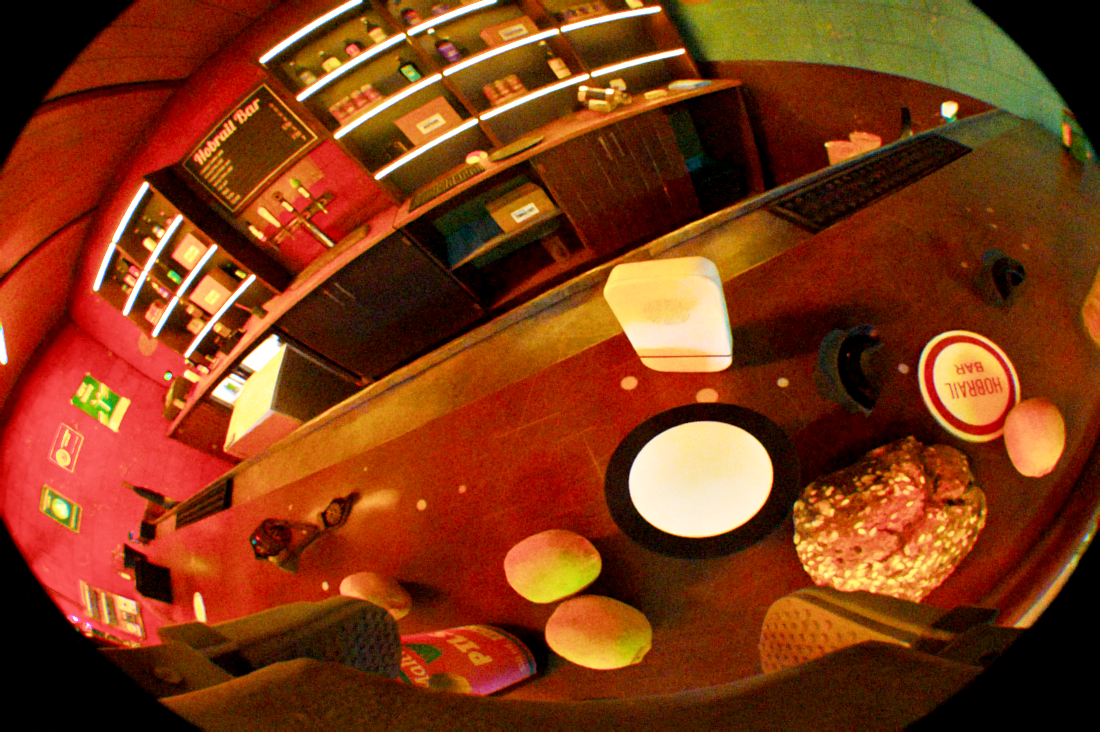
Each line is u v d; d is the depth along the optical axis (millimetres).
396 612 156
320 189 1676
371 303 1784
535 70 1457
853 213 255
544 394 269
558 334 341
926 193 207
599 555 155
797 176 1604
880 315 181
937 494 81
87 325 1336
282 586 230
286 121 1246
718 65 1319
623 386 244
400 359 2157
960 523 62
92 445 1069
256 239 1737
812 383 182
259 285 1972
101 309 1365
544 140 1419
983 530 62
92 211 798
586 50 1392
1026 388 83
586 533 184
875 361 166
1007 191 135
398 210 1668
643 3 1046
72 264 894
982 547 55
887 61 459
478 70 1386
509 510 215
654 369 242
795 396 182
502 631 136
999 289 113
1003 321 114
